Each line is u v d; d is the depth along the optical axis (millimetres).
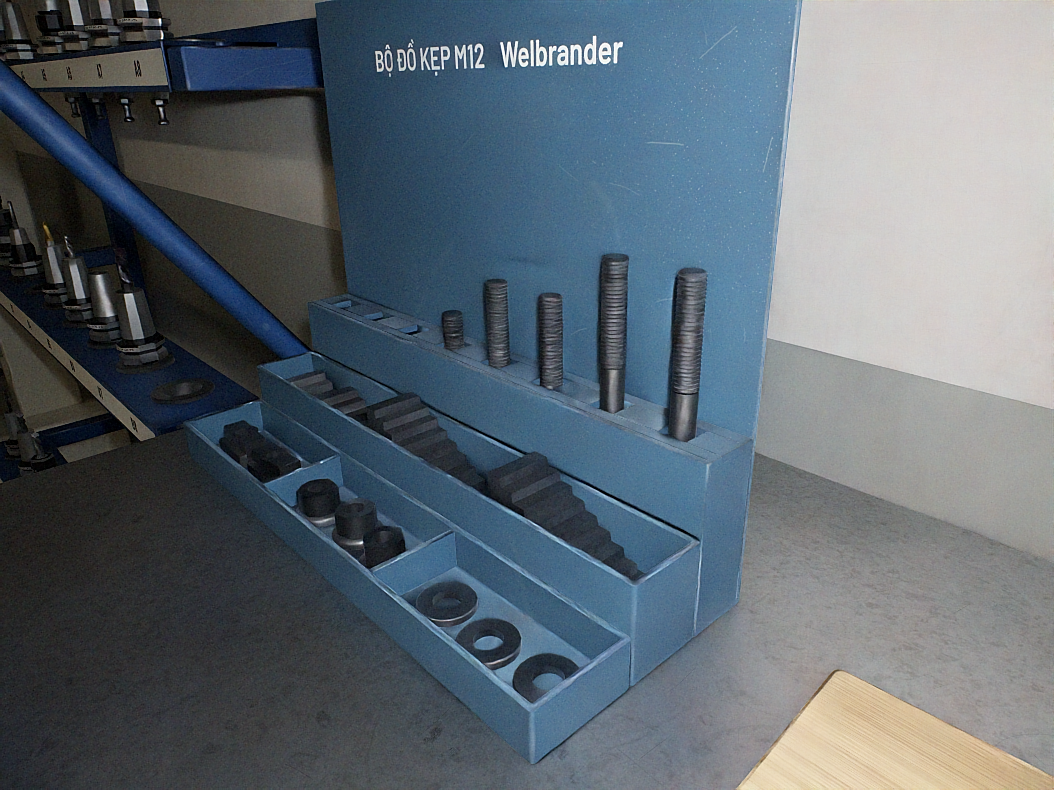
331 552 351
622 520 333
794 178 434
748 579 361
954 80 361
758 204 281
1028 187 351
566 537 328
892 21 374
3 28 1122
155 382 737
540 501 336
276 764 268
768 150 272
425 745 275
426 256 451
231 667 313
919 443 422
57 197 1822
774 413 487
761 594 351
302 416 469
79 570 378
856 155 404
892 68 380
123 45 687
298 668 312
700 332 298
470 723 284
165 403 685
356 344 480
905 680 300
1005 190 358
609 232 339
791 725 219
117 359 801
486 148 385
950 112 366
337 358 505
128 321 752
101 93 871
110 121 1350
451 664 290
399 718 287
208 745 277
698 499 300
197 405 682
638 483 323
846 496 430
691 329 296
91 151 469
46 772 267
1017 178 353
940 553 378
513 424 379
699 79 285
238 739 279
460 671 286
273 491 413
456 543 363
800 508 419
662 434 317
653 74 299
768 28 260
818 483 445
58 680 308
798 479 449
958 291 385
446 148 409
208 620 341
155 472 472
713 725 281
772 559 376
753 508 420
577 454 348
